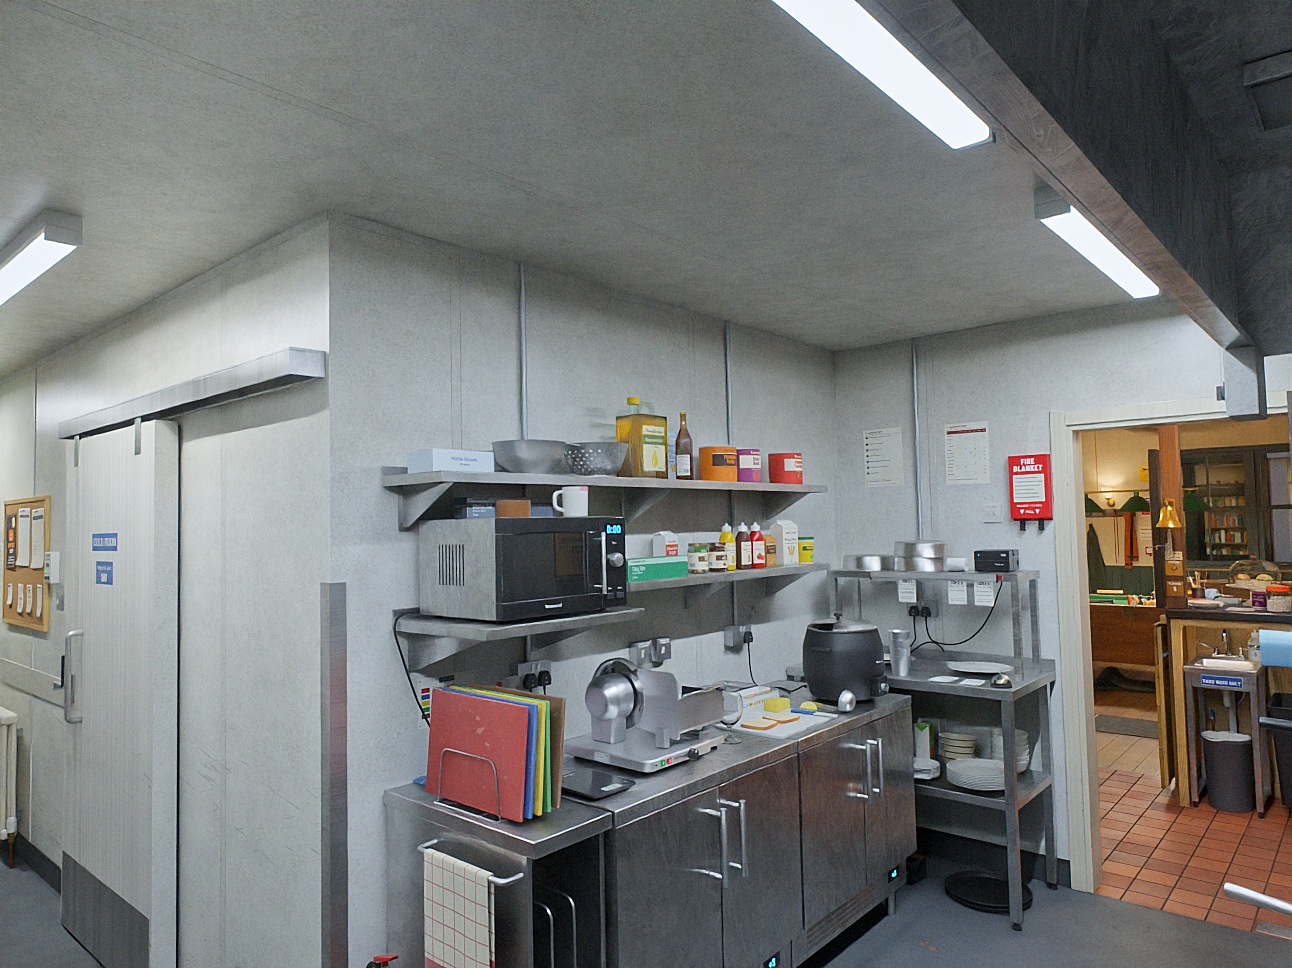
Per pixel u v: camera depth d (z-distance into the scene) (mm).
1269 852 4072
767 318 3785
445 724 2326
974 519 4050
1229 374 1857
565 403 3049
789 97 1817
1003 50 669
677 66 1684
